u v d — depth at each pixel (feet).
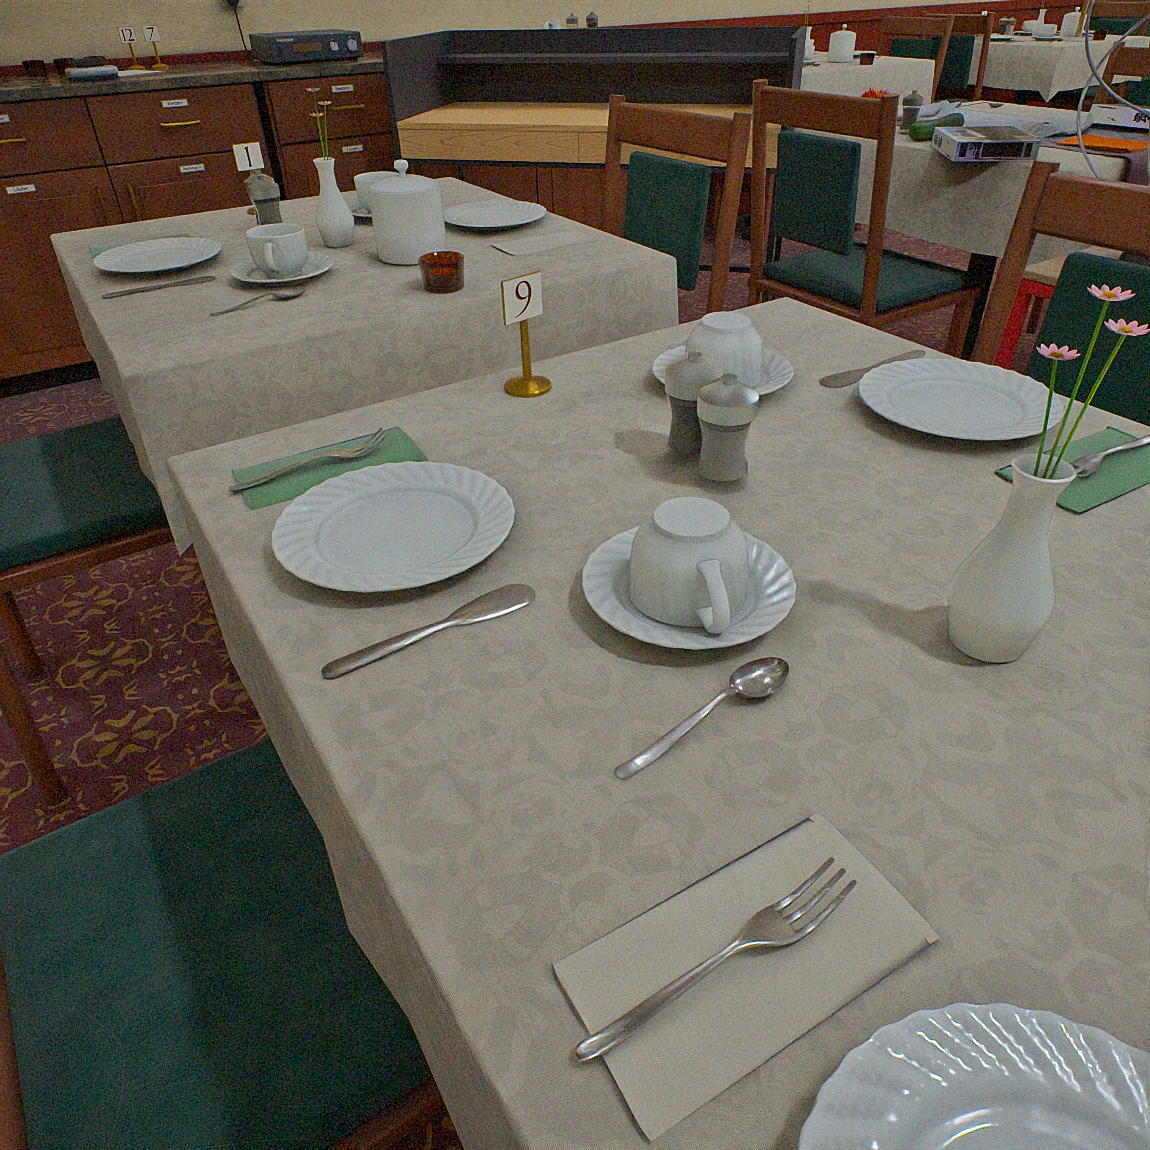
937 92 16.379
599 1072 1.136
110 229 5.068
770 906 1.301
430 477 2.384
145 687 5.390
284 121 9.193
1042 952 1.258
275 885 2.416
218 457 2.621
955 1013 1.126
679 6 12.672
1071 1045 1.092
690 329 3.443
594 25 11.152
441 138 8.485
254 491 2.426
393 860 1.415
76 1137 1.901
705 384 2.341
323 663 1.824
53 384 9.411
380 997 2.144
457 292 3.913
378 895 1.532
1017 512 1.616
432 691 1.745
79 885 2.431
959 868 1.377
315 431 2.754
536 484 2.437
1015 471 1.582
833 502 2.317
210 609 6.041
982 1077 1.078
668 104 9.120
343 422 2.805
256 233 4.081
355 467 2.526
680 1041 1.158
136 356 3.343
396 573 2.014
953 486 2.372
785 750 1.592
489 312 3.892
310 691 1.754
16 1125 2.028
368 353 3.667
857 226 13.978
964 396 2.798
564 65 9.231
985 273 7.860
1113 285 3.497
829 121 5.988
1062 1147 1.030
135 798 2.691
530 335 4.068
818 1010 1.189
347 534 2.197
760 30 8.577
